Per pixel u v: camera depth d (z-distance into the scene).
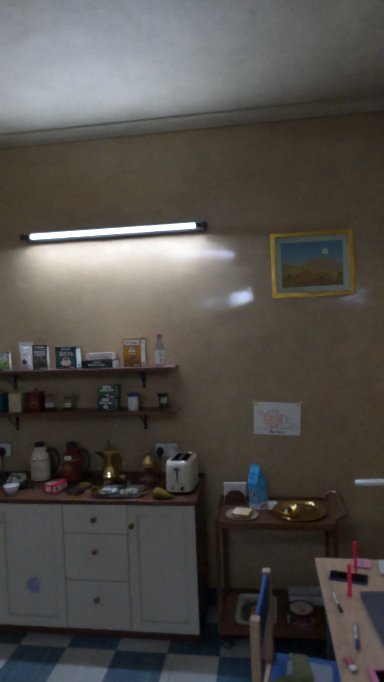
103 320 3.288
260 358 3.144
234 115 3.069
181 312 3.208
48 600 2.943
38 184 3.319
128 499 2.843
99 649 2.829
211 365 3.192
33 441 3.394
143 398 3.267
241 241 3.134
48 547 2.930
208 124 3.119
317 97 2.921
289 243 3.082
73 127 3.196
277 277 3.101
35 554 2.944
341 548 3.113
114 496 2.865
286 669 1.971
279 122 3.072
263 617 1.856
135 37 2.250
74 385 3.335
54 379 3.355
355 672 1.521
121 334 3.273
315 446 3.114
